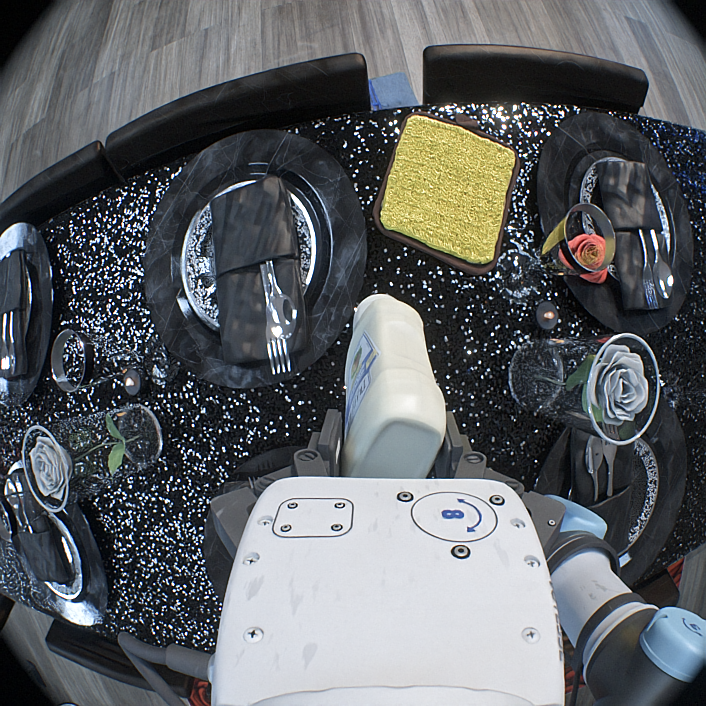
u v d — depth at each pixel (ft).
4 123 4.490
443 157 1.724
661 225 1.592
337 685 0.218
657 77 4.022
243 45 4.270
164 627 1.836
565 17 4.084
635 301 1.587
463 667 0.228
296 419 1.797
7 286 1.731
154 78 4.324
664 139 1.703
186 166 1.745
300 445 1.730
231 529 0.464
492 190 1.718
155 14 4.332
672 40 3.977
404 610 0.283
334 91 1.742
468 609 0.282
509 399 1.758
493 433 1.762
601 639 0.650
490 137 1.729
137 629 1.845
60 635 1.863
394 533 0.379
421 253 1.772
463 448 0.645
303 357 1.730
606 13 4.044
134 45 4.345
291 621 0.276
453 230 1.719
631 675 0.481
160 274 1.765
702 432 1.706
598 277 1.645
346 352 1.786
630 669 0.497
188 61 4.302
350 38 4.214
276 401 1.800
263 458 1.736
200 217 1.744
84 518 1.781
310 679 0.223
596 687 0.571
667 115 4.028
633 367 0.985
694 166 1.694
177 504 1.822
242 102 1.707
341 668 0.232
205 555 1.750
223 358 1.755
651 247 1.606
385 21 4.195
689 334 1.711
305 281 1.727
